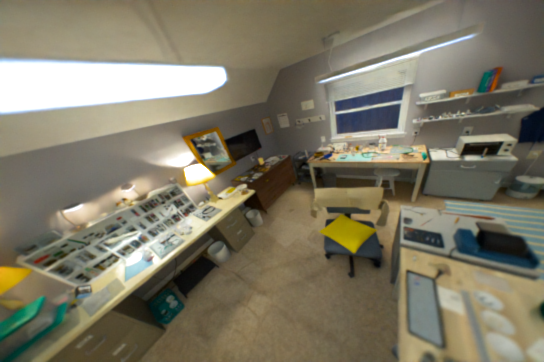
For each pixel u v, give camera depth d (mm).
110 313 1122
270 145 3265
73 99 397
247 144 2652
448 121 1930
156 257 1423
